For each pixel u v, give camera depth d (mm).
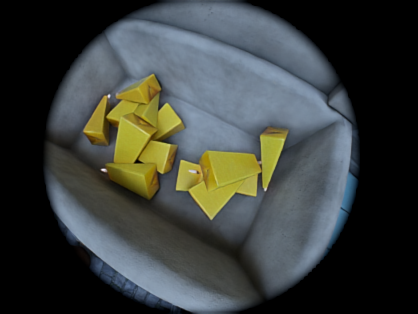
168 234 270
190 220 373
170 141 430
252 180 354
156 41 287
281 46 212
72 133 399
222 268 239
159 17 263
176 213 376
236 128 446
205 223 372
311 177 239
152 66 377
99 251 155
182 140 432
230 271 242
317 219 183
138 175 316
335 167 201
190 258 218
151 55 337
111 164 361
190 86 379
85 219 169
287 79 237
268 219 307
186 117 453
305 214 208
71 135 399
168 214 375
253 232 339
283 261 195
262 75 248
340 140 213
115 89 475
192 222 371
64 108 335
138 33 284
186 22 253
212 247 336
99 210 198
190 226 369
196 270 189
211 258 263
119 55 396
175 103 466
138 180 325
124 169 333
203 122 450
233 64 256
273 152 302
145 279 150
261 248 270
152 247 189
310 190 225
